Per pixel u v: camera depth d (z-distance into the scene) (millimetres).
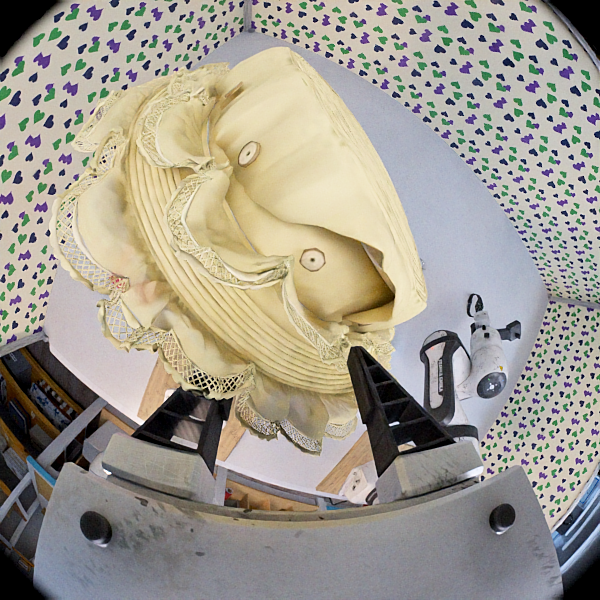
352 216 56
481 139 483
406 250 84
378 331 158
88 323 498
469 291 690
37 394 869
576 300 633
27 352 976
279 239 83
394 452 51
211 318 71
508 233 703
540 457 502
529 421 664
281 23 375
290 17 341
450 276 667
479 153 541
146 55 254
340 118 65
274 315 91
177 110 56
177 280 63
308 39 429
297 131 58
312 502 1596
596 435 281
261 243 85
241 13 323
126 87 297
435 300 667
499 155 482
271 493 1487
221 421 67
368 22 289
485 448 804
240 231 82
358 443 676
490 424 844
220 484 1264
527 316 790
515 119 319
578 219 374
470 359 466
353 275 92
